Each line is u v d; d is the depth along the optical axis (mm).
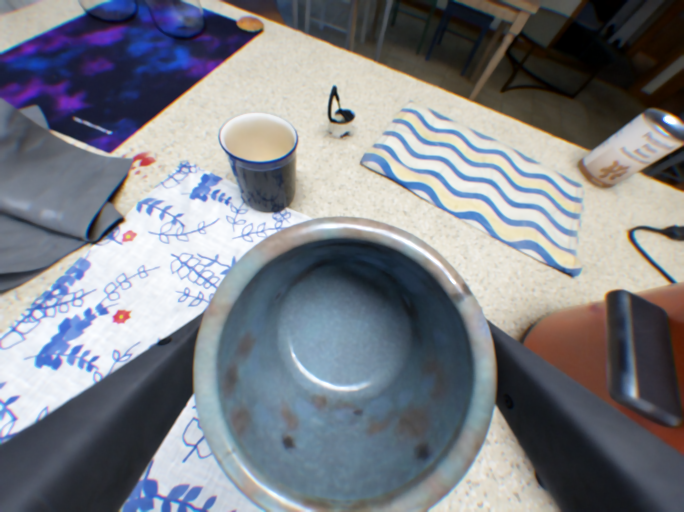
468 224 354
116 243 267
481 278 318
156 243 273
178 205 298
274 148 299
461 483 219
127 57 404
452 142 426
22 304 229
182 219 289
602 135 2273
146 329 235
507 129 476
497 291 313
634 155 376
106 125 335
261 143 292
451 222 351
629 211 424
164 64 409
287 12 2399
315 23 2382
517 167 423
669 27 3228
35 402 198
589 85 2710
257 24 489
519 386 68
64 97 346
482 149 430
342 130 382
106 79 374
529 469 232
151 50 421
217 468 198
